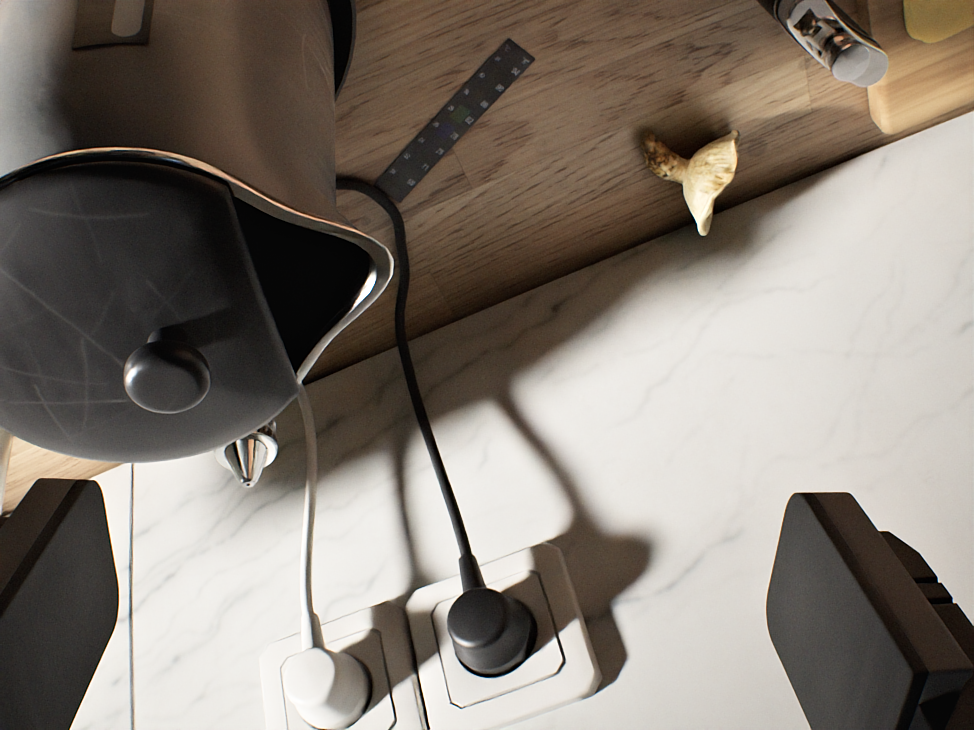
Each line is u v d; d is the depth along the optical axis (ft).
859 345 1.595
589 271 1.909
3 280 0.775
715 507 1.508
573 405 1.723
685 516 1.516
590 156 1.733
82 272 0.787
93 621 0.353
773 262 1.767
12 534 0.313
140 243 0.784
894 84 1.679
